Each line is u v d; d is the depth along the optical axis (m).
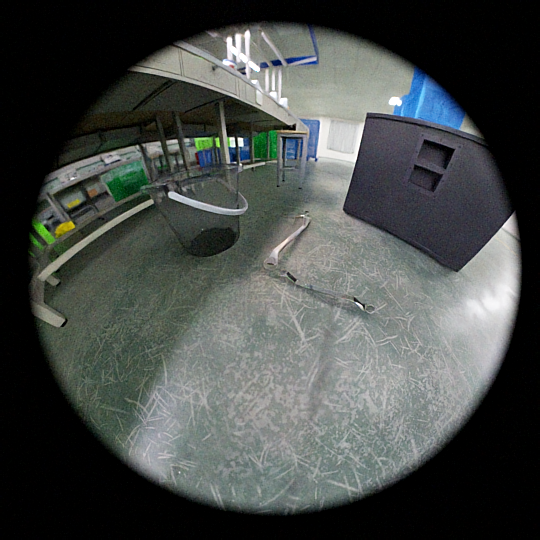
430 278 0.378
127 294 0.323
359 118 5.772
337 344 0.256
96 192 1.917
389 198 0.510
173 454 0.105
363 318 0.294
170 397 0.172
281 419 0.165
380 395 0.175
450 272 0.401
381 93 2.519
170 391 0.179
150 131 0.889
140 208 0.561
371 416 0.153
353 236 0.550
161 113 0.600
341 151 8.222
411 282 0.368
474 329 0.217
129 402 0.145
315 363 0.232
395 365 0.209
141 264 0.420
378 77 1.788
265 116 0.885
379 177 0.494
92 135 0.380
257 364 0.232
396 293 0.340
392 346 0.239
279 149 0.868
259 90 0.549
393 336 0.254
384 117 0.325
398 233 0.547
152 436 0.117
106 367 0.176
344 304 0.323
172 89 0.277
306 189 1.062
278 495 0.078
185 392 0.183
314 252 0.465
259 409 0.177
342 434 0.140
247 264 0.421
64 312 0.236
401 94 2.125
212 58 0.239
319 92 3.585
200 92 0.360
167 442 0.117
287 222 0.615
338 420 0.158
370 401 0.172
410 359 0.211
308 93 3.807
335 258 0.445
